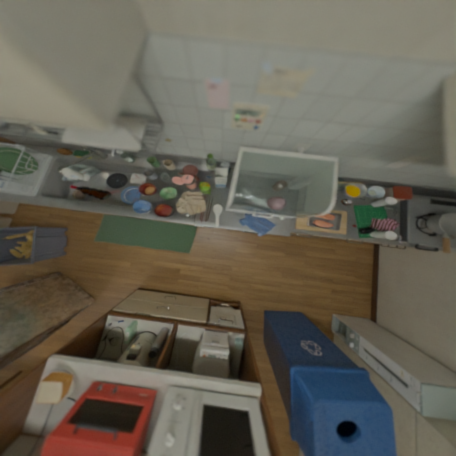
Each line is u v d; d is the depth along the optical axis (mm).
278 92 438
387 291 1502
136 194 1143
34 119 281
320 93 426
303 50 332
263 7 278
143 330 1129
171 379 738
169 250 1709
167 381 736
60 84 203
